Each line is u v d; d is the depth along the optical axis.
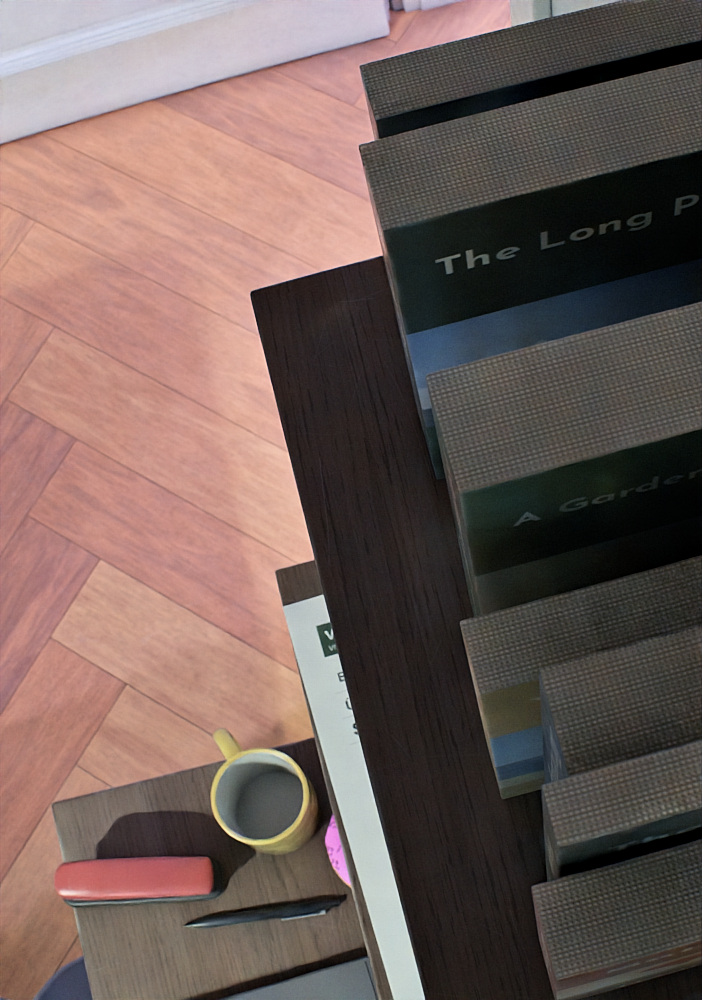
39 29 2.431
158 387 2.528
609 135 0.489
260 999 1.484
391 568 0.682
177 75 2.636
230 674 2.379
